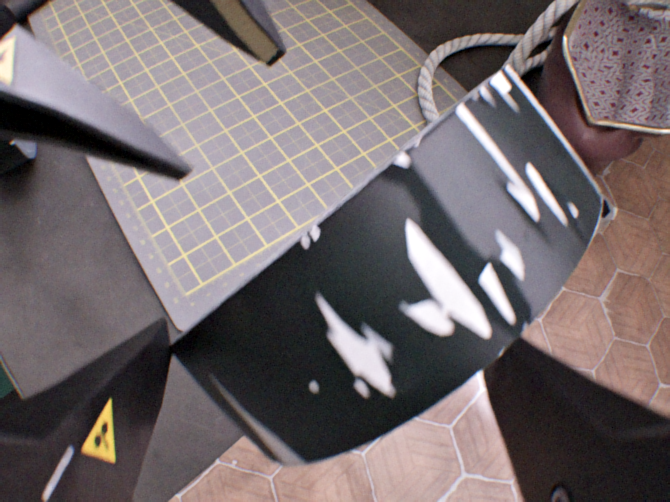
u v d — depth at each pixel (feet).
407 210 0.296
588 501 0.240
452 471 0.954
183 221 1.153
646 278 1.180
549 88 1.121
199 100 1.315
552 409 0.287
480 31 1.543
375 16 1.514
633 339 1.103
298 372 0.322
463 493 0.933
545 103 1.151
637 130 1.000
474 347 0.303
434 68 1.389
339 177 1.234
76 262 1.099
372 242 0.295
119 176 1.195
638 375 1.062
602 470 0.231
